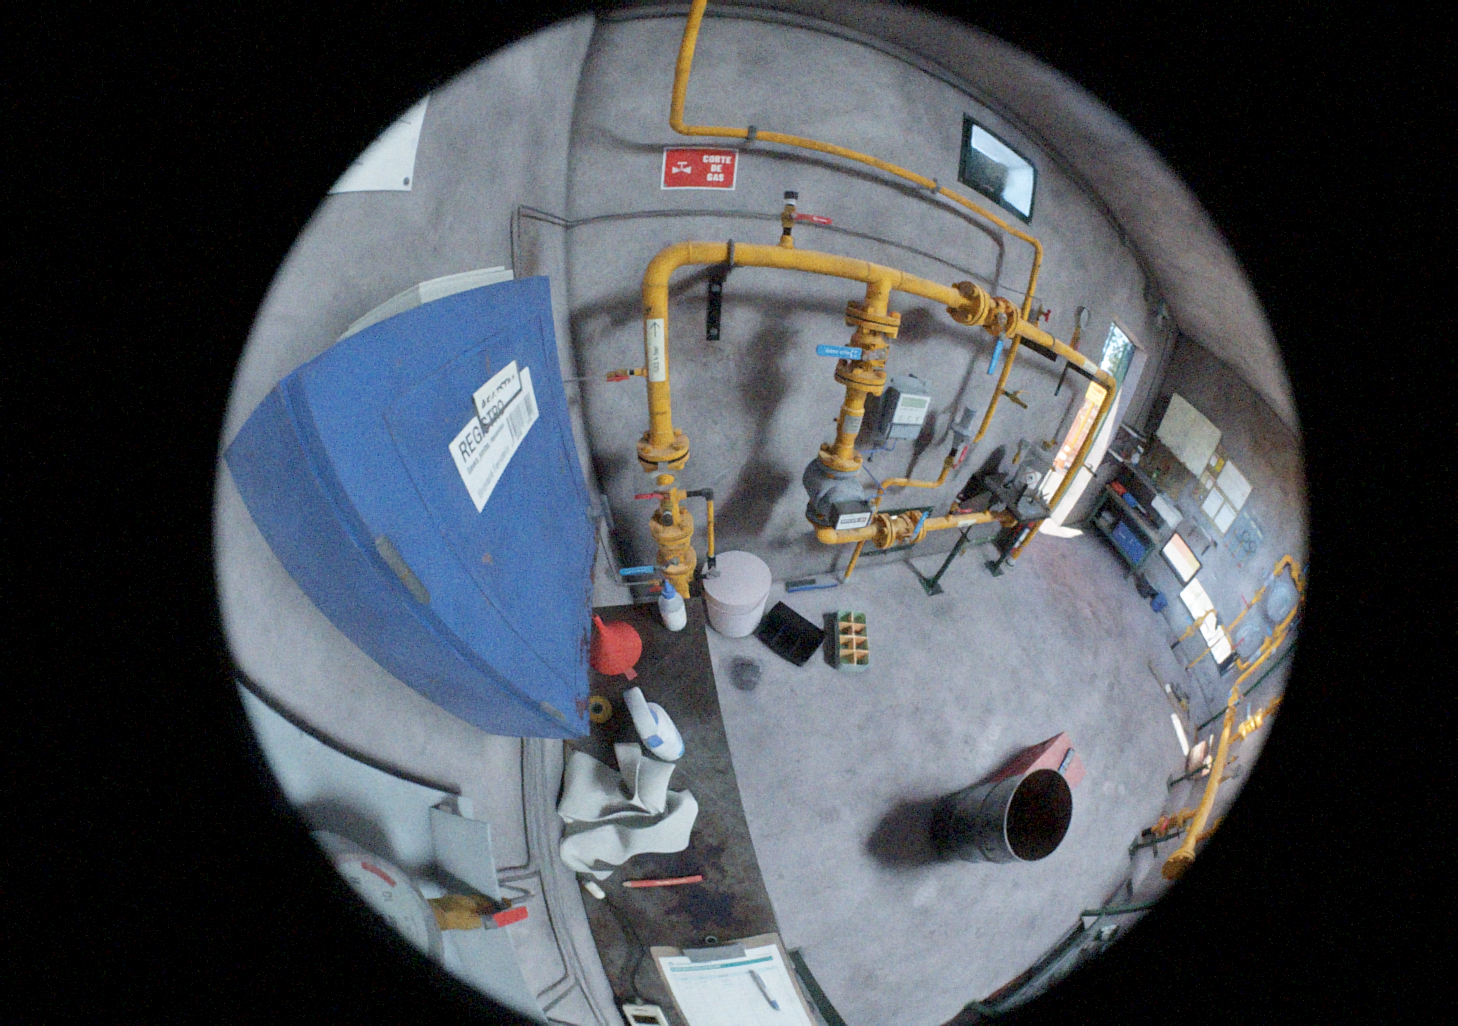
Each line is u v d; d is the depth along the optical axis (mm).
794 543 1758
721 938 261
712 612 1575
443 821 115
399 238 104
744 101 393
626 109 341
